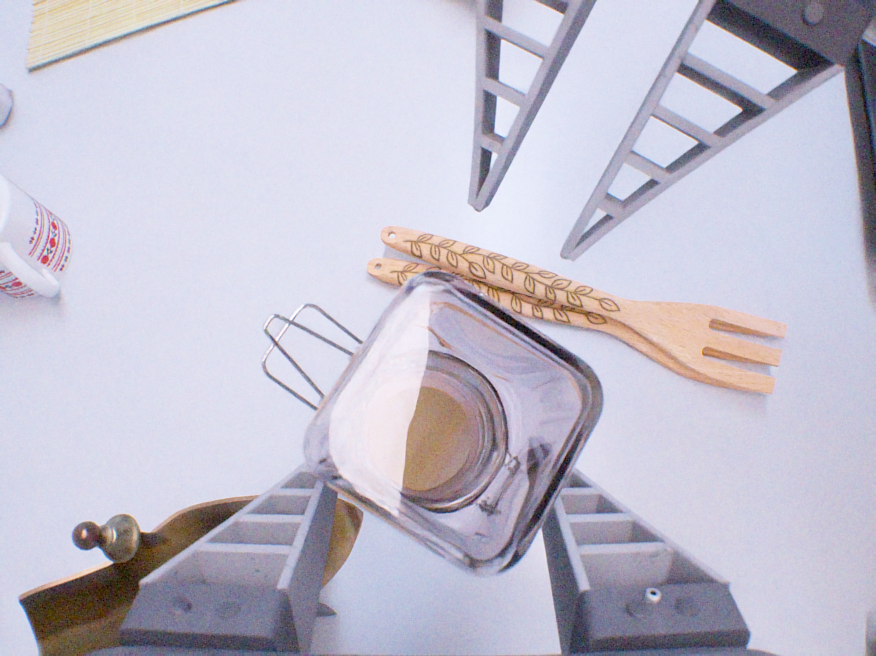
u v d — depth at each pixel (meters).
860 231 0.450
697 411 0.418
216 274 0.473
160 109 0.527
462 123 0.500
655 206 0.466
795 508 0.393
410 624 0.389
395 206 0.480
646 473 0.408
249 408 0.439
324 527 0.159
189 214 0.491
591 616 0.113
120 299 0.473
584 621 0.114
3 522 0.424
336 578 0.401
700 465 0.407
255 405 0.440
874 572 0.376
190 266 0.477
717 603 0.114
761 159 0.474
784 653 0.366
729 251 0.452
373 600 0.395
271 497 0.155
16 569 0.413
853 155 0.470
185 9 0.552
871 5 0.112
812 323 0.431
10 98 0.543
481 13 0.129
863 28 0.107
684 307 0.424
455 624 0.387
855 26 0.107
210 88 0.530
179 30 0.555
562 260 0.458
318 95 0.518
